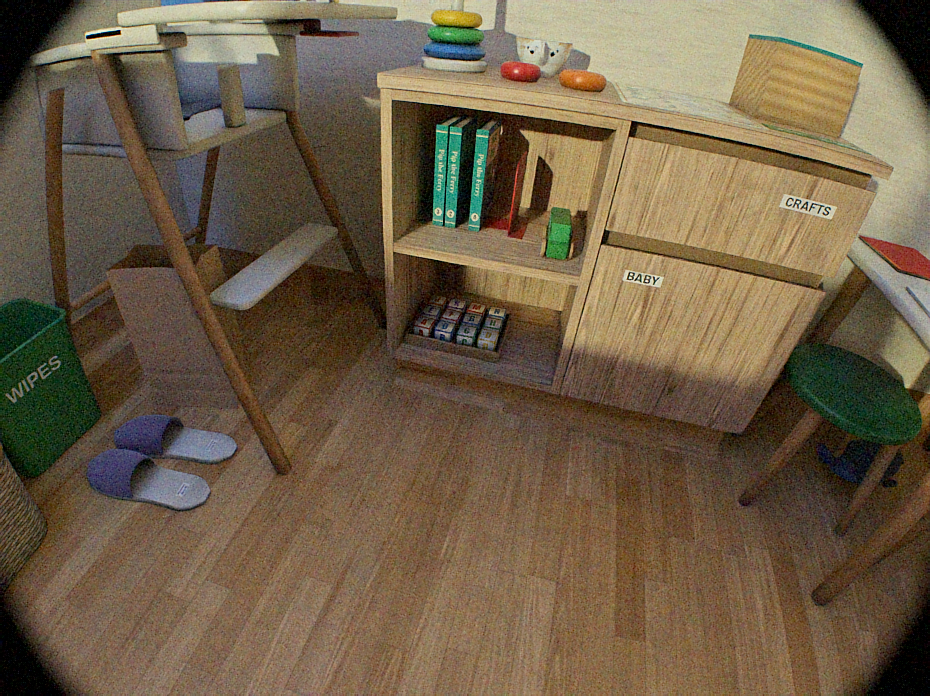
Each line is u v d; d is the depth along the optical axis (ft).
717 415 2.883
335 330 4.100
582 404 3.358
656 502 2.898
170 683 1.848
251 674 1.940
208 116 2.684
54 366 2.567
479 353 3.210
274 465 2.794
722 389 2.762
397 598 2.305
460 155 2.710
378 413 3.333
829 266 2.174
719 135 1.950
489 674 2.047
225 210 4.144
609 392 2.989
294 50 2.654
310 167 3.241
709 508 2.881
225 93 2.326
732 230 2.212
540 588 2.404
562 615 2.294
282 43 2.619
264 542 2.475
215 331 2.376
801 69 2.067
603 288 2.575
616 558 2.571
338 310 4.358
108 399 3.194
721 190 2.118
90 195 3.202
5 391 2.251
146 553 2.330
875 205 2.791
